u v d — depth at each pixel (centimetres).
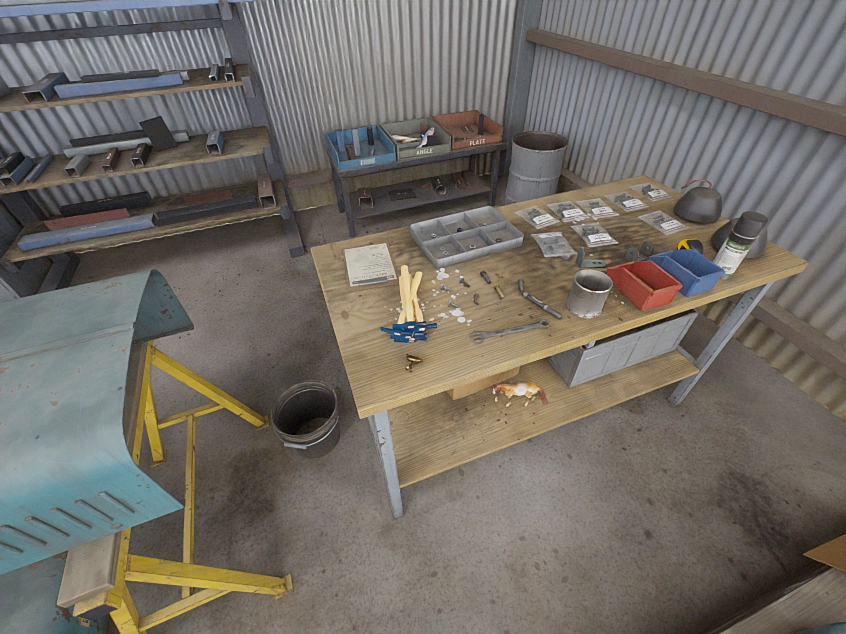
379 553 143.5
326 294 119.9
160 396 196.2
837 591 108.8
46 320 93.0
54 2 166.6
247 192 274.3
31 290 246.1
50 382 79.6
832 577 111.2
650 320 112.1
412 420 151.6
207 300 248.9
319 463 168.9
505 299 116.4
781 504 152.5
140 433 112.1
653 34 214.0
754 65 174.6
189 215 245.6
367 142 296.7
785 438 172.2
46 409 75.6
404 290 109.2
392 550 144.1
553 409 153.7
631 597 132.2
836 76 150.6
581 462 166.5
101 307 96.0
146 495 81.4
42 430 73.0
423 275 125.7
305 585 136.8
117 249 294.0
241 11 237.2
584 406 154.3
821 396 182.7
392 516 152.6
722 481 159.4
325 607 132.1
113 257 286.4
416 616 129.8
